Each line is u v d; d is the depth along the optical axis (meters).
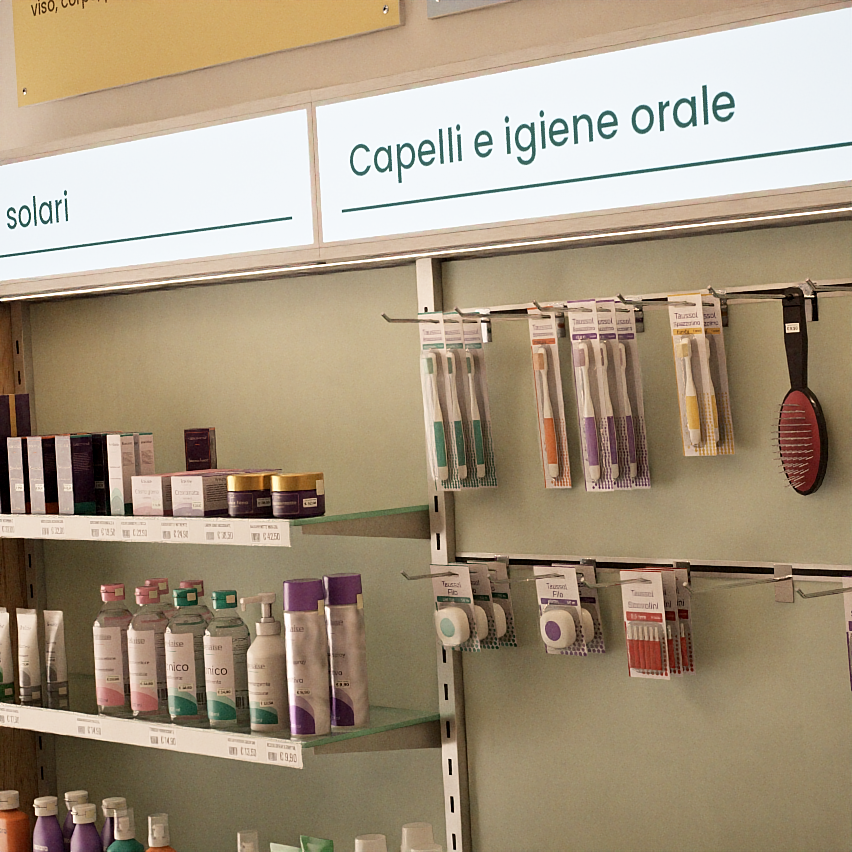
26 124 3.514
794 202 2.207
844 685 2.419
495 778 2.816
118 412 3.354
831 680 2.432
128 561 3.357
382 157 2.633
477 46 2.788
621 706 2.655
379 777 2.975
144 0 3.256
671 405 2.573
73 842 3.042
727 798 2.546
